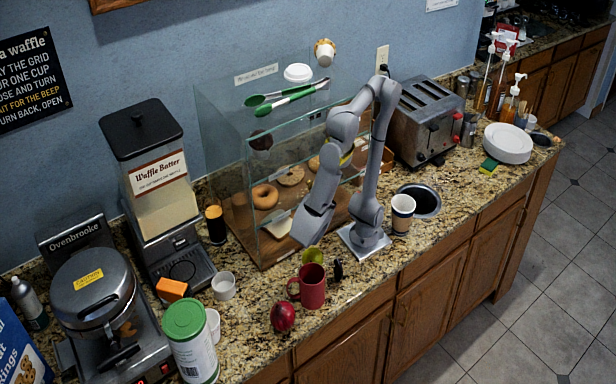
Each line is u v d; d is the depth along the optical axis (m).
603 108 4.450
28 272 1.199
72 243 1.145
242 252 1.443
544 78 3.223
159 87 1.255
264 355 1.195
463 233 1.746
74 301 0.982
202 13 1.233
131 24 1.109
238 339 1.222
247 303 1.307
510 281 2.577
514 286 2.685
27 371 0.973
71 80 1.070
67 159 1.161
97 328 1.002
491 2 2.637
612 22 3.612
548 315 2.547
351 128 1.082
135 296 1.093
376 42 1.776
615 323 2.532
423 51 2.004
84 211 1.174
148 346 1.080
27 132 1.050
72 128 1.131
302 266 1.286
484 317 2.512
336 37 1.623
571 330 2.482
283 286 1.360
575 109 4.046
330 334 1.405
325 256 1.456
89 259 1.072
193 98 1.352
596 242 3.009
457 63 2.234
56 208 1.203
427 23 1.925
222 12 1.274
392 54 1.875
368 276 1.411
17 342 0.939
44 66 1.003
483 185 1.773
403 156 1.779
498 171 1.848
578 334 2.465
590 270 2.819
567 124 4.125
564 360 2.342
